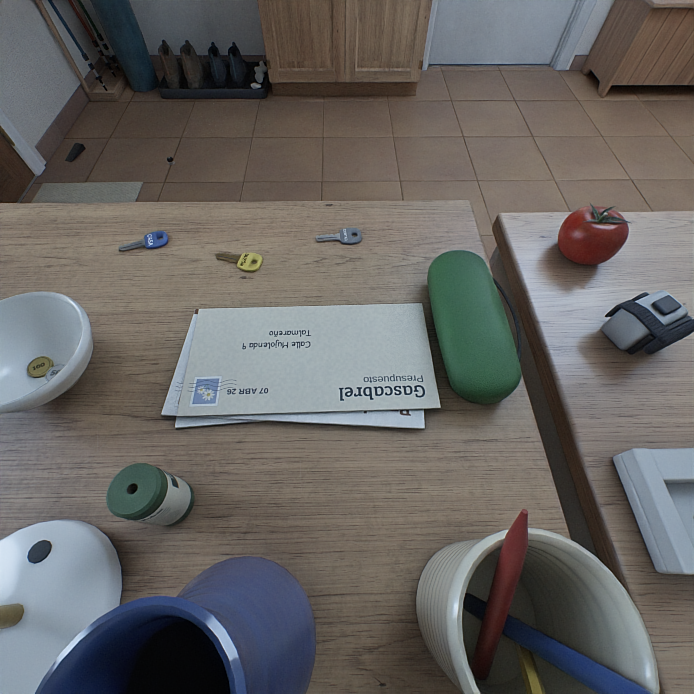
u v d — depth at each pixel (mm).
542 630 221
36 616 220
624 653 158
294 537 260
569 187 1825
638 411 331
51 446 292
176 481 246
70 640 217
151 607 100
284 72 2102
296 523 265
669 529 255
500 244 463
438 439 297
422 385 312
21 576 231
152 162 1909
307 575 248
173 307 363
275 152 1961
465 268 340
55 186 1794
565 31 2323
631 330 343
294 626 157
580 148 1999
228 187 1808
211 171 1872
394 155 1955
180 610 99
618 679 146
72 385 294
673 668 240
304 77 2126
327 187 1812
